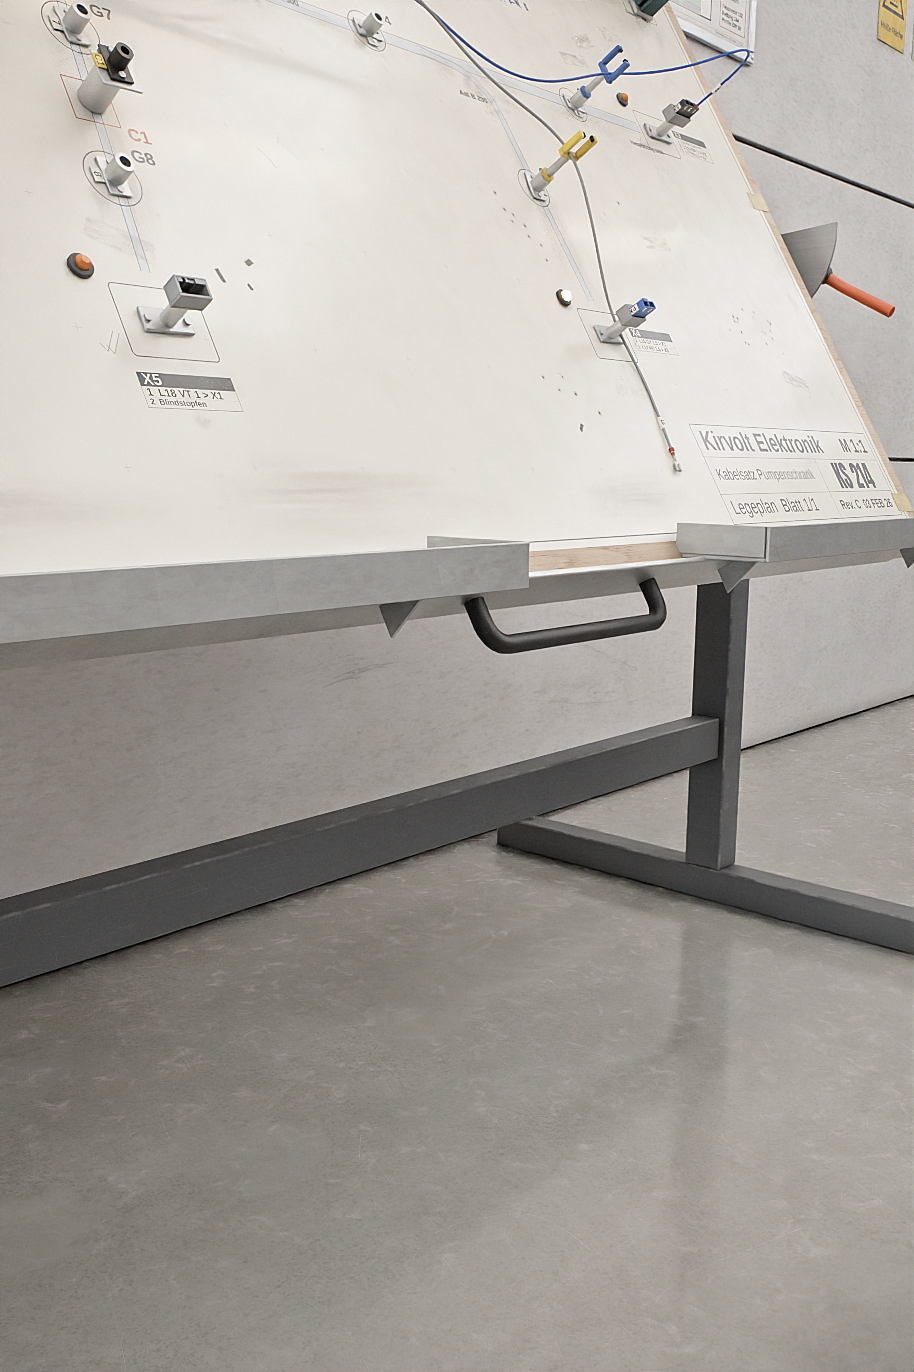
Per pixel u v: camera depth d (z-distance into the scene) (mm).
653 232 1412
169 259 872
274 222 966
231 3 1043
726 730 1833
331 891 1914
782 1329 952
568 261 1254
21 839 1542
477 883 1957
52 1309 967
